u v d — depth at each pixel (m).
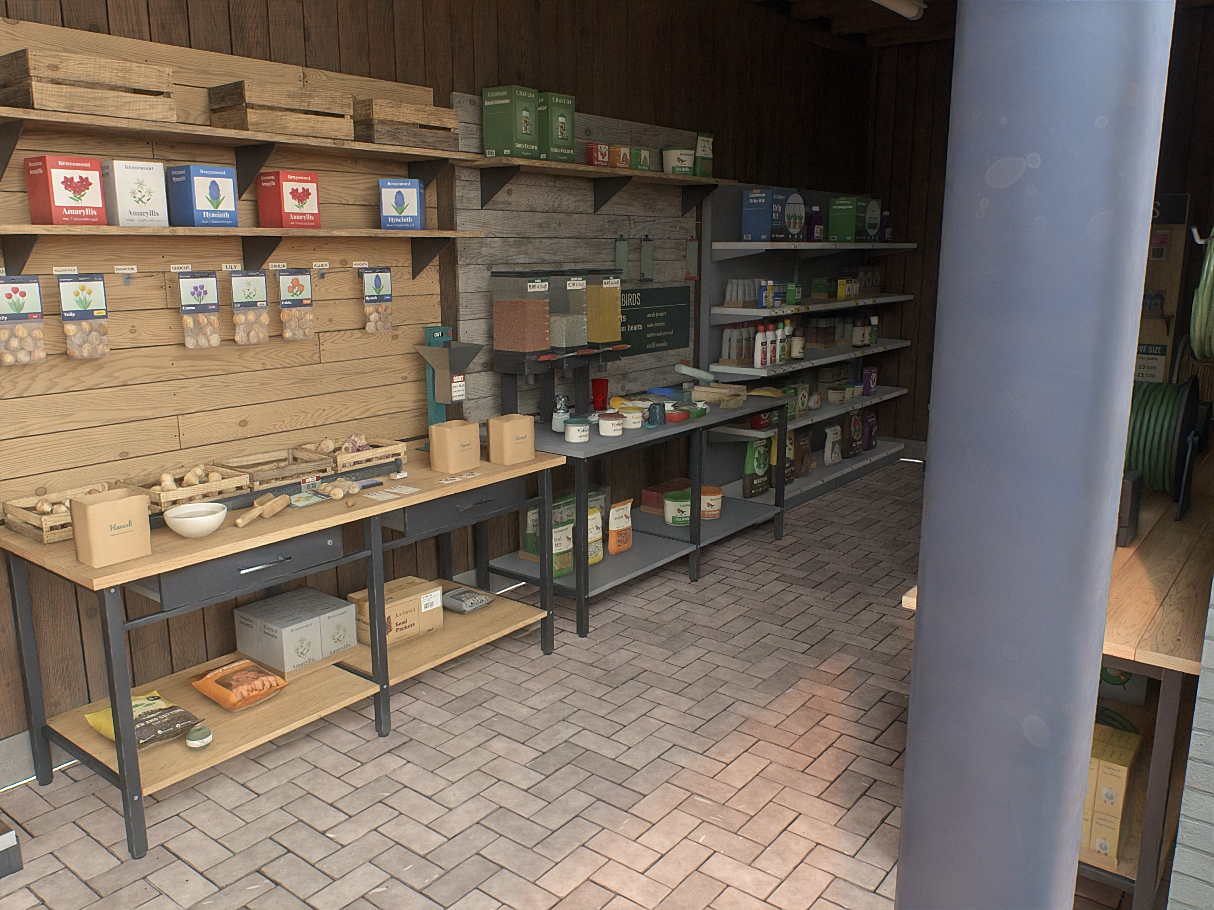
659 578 4.904
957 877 0.762
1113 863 2.285
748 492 5.889
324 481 3.309
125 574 2.480
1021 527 0.687
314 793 2.977
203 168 3.007
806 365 6.013
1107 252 0.629
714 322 5.772
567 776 3.074
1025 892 0.729
